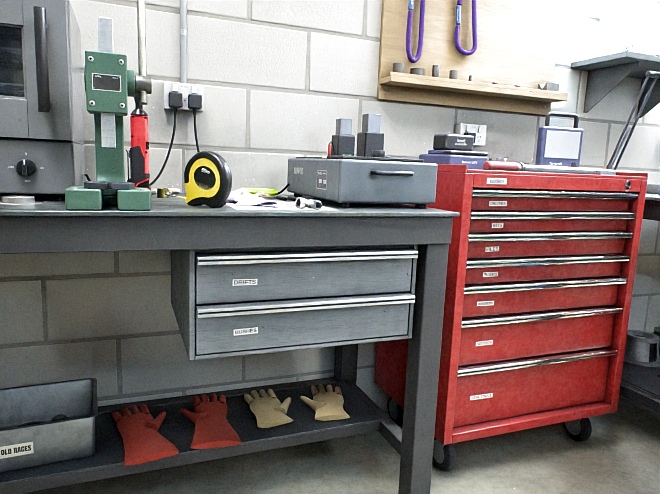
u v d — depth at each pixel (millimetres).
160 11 1519
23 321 1512
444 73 1880
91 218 978
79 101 1310
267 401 1600
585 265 1683
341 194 1252
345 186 1252
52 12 1062
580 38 2111
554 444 1855
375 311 1277
